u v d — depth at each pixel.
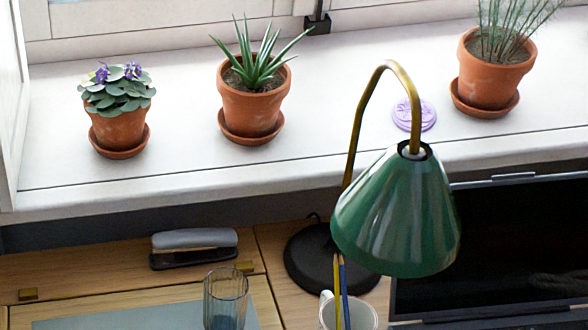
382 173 1.049
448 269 1.273
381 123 1.463
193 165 1.400
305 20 1.613
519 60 1.418
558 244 1.271
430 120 1.450
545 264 1.283
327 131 1.452
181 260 1.424
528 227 1.254
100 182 1.383
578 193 1.237
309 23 1.596
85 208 1.356
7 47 1.335
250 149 1.425
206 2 1.571
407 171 1.027
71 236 1.714
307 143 1.431
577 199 1.241
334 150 1.417
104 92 1.343
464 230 1.247
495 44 1.453
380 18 1.652
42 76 1.587
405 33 1.652
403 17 1.658
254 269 1.417
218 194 1.375
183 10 1.576
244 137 1.427
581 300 1.317
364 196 1.071
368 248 1.073
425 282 1.279
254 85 1.384
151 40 1.613
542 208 1.243
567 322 1.304
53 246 1.726
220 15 1.594
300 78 1.560
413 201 1.034
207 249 1.418
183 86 1.553
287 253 1.419
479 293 1.295
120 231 1.724
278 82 1.396
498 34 1.462
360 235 1.077
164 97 1.532
